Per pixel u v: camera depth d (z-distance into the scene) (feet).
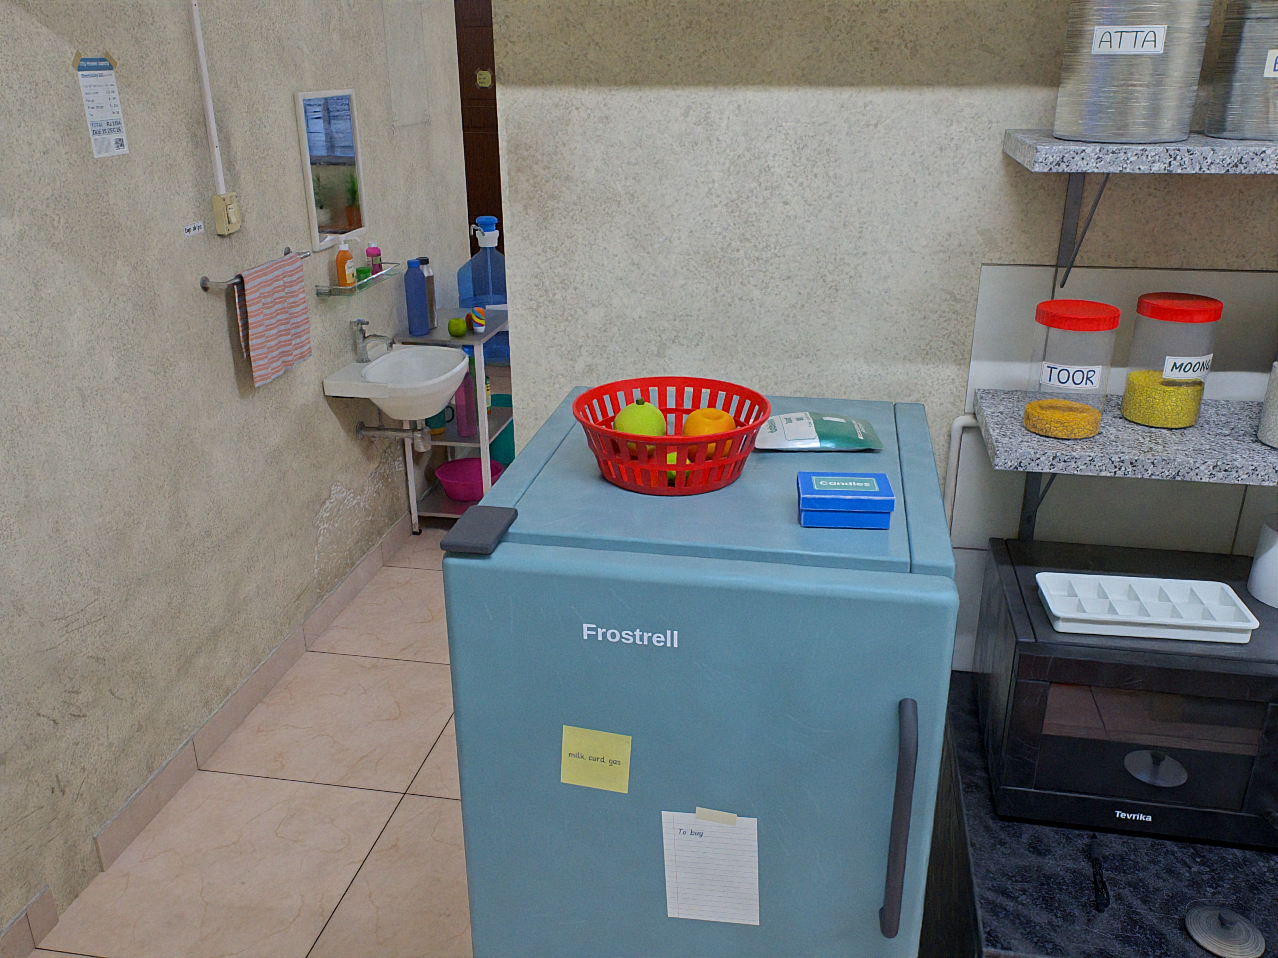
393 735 9.827
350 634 11.517
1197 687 4.211
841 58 4.759
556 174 5.171
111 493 8.054
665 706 3.721
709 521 3.872
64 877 7.837
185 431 8.919
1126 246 4.834
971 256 4.968
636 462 4.006
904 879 3.808
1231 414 4.768
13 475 7.085
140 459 8.364
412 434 12.049
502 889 4.165
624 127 5.034
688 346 5.368
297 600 11.012
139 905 7.913
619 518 3.899
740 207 5.073
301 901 7.934
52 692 7.579
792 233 5.074
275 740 9.767
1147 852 4.448
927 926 5.690
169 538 8.798
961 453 5.285
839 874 3.851
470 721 3.896
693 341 5.354
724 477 4.112
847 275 5.100
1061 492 5.268
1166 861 4.400
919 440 4.661
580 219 5.230
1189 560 5.041
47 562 7.443
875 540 3.720
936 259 5.000
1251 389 4.933
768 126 4.918
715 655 3.610
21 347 7.083
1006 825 4.598
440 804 8.932
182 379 8.833
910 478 4.252
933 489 4.146
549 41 4.953
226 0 9.128
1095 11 3.926
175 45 8.483
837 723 3.622
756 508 3.980
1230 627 4.293
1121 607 4.523
